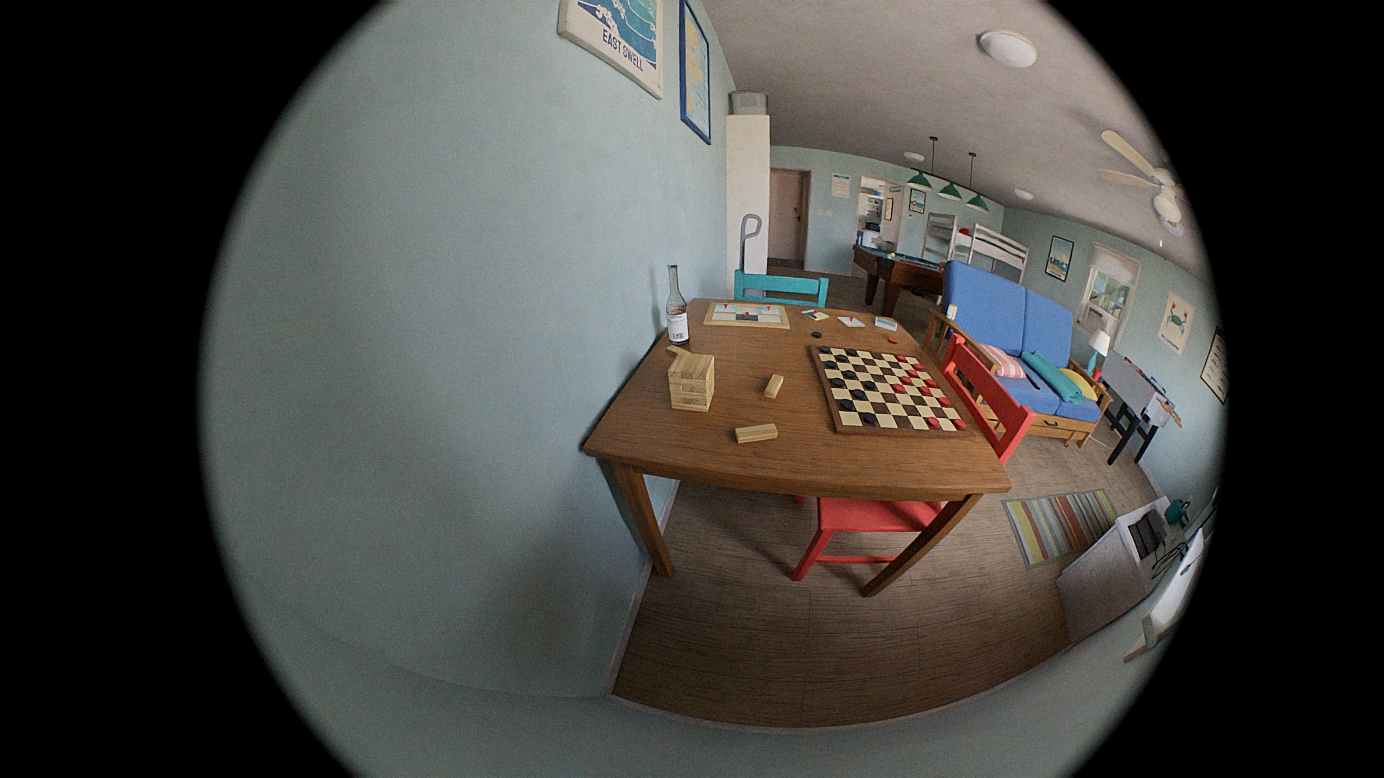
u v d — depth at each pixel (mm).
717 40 900
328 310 83
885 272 2515
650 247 749
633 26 285
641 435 534
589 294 509
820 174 4050
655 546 787
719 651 743
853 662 655
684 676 669
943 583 808
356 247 94
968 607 686
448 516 235
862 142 2818
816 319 995
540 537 412
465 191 195
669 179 783
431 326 206
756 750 307
